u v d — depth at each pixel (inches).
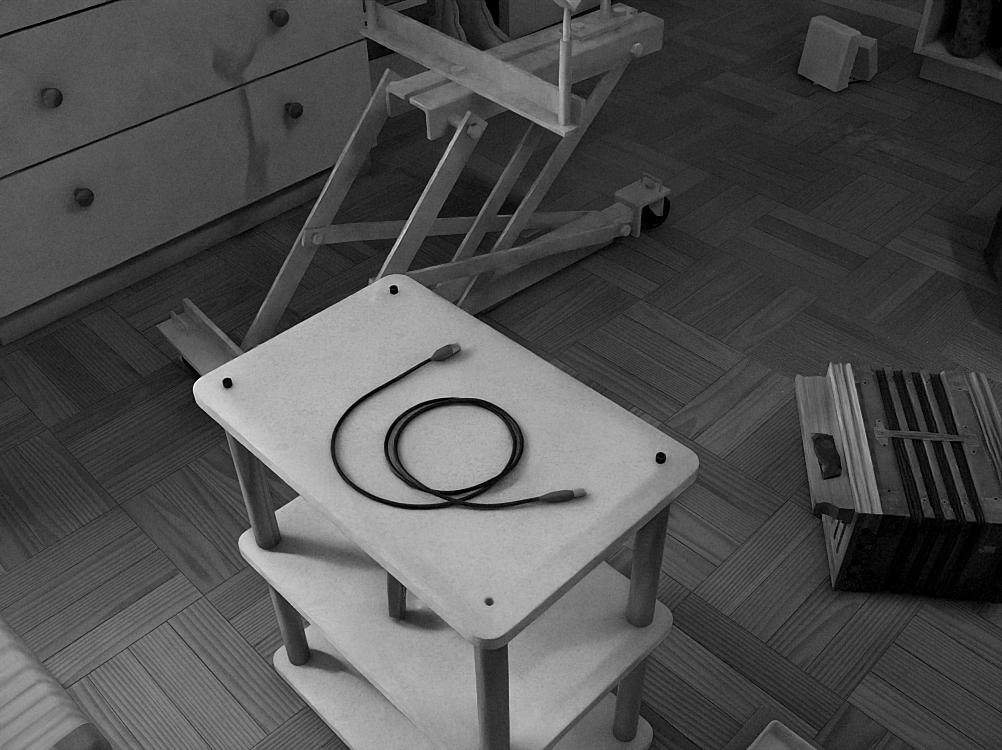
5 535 57.78
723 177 87.34
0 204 64.86
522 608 29.78
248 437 35.51
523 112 55.64
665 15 115.74
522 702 37.47
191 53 69.67
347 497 33.27
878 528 50.30
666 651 51.20
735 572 54.93
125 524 58.31
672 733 47.74
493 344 39.23
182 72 69.87
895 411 55.41
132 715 48.90
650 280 75.87
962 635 51.52
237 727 48.35
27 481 61.04
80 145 66.96
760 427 63.63
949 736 47.26
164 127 70.88
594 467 34.11
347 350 39.11
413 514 32.65
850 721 47.99
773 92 99.98
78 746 19.94
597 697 37.62
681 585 54.34
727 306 73.22
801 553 55.84
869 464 52.19
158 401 66.42
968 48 95.78
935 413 55.11
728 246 79.15
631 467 34.08
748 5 117.81
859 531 50.74
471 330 39.93
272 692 49.79
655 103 98.46
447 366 38.27
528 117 55.50
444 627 40.08
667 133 93.66
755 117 95.88
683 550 56.16
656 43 66.99
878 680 49.66
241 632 52.52
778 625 52.26
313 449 35.00
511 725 36.76
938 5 96.95
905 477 51.60
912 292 74.16
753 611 52.96
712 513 58.20
